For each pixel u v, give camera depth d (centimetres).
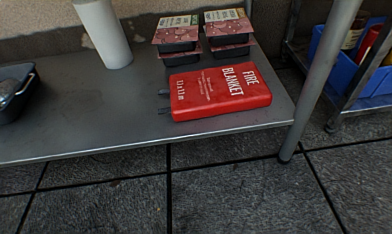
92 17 60.8
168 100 61.1
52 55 93.2
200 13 87.3
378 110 65.9
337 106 66.2
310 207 58.2
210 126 53.1
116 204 63.7
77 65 79.5
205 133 51.9
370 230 53.0
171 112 52.8
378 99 66.9
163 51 67.8
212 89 55.9
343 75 65.8
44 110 63.4
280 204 59.5
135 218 60.5
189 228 57.4
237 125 52.5
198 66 71.3
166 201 63.1
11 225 62.1
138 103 61.5
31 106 65.3
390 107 65.4
